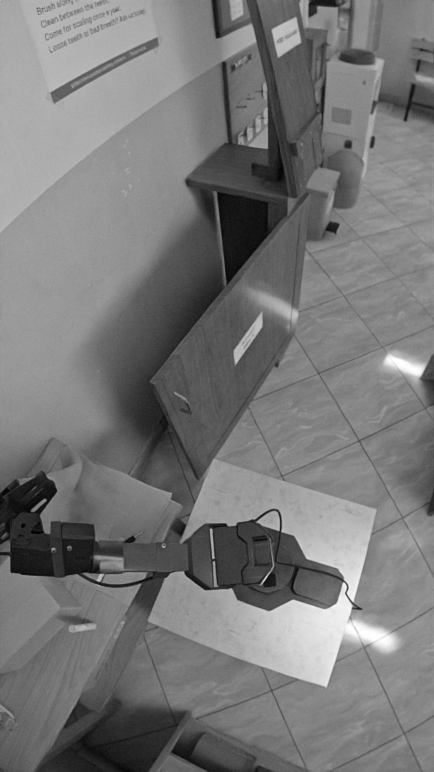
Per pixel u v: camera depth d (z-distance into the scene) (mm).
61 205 824
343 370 1962
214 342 1129
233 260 1754
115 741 1212
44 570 462
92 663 780
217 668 1347
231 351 1283
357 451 1744
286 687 1285
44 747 676
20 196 711
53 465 1042
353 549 942
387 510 1595
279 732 1197
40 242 813
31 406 983
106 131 843
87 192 881
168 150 1099
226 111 1300
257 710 1250
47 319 930
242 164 1260
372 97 2091
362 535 957
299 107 983
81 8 597
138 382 1493
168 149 1097
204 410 1308
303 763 1124
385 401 1853
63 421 1137
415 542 1511
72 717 1265
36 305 878
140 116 923
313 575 874
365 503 1622
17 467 1003
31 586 768
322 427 1820
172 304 1518
